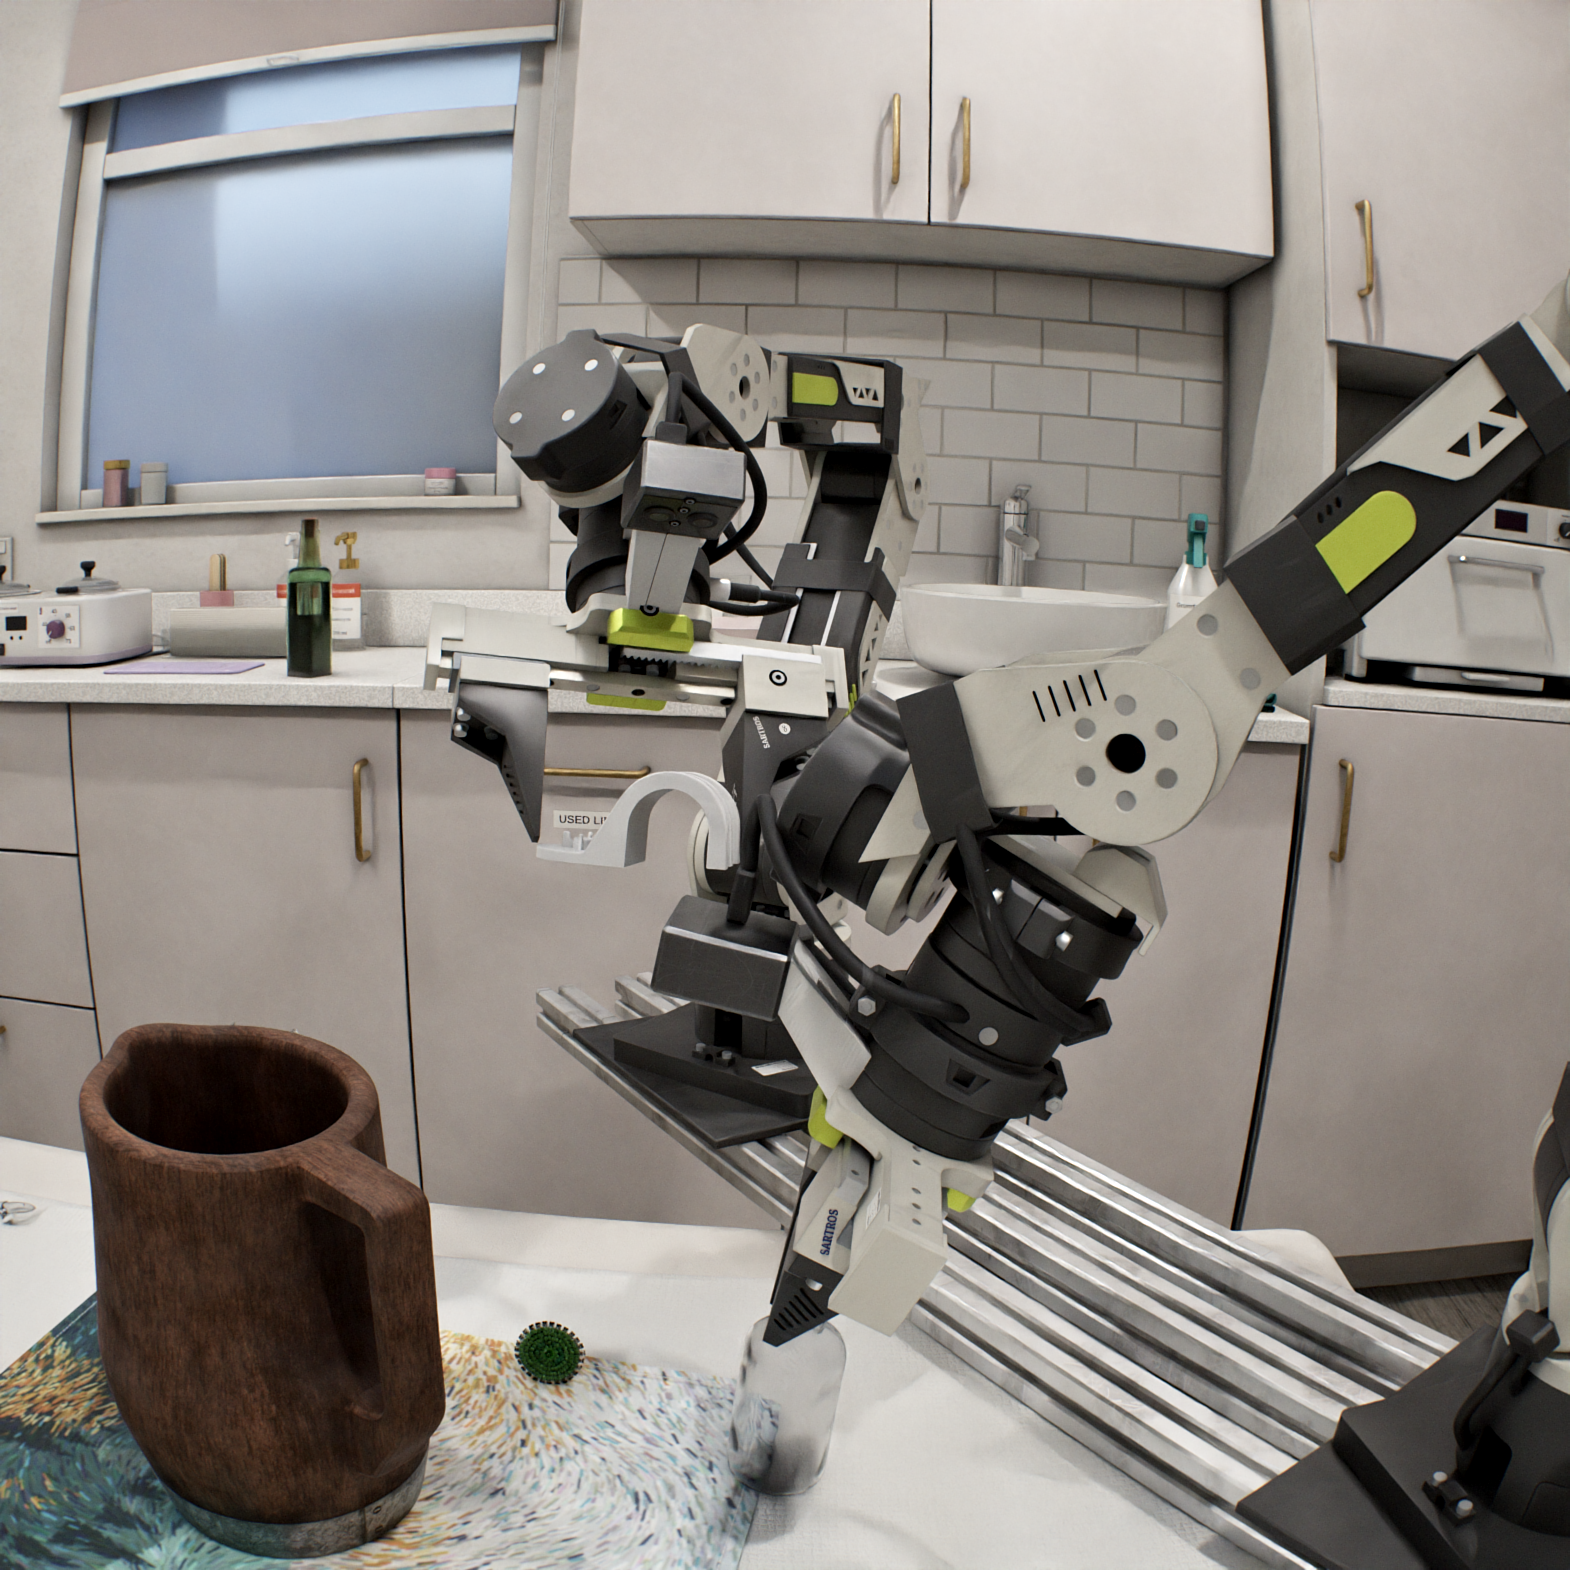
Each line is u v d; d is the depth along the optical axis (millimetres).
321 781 1675
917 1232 374
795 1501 475
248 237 2048
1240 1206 1762
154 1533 409
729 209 1681
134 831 1701
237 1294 385
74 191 1999
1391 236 1473
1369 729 1604
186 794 1687
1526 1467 357
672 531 554
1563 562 1607
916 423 855
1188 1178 1736
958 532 2020
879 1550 446
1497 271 1471
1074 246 1742
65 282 2037
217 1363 385
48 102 1920
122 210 2040
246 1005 1743
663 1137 1752
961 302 1948
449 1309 600
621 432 568
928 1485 486
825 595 834
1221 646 373
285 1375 392
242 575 2087
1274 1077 1702
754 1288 637
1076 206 1658
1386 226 1471
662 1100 774
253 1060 469
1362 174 1458
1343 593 351
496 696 549
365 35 1875
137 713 1668
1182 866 1650
